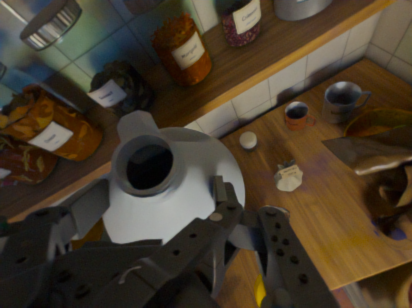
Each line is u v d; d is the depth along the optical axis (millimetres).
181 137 211
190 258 56
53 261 63
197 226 70
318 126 646
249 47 365
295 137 661
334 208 527
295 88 725
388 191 445
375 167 407
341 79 690
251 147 668
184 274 53
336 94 623
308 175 590
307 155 618
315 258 494
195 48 315
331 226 511
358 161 428
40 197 409
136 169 139
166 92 403
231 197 108
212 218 81
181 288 52
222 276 79
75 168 408
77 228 100
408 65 587
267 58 334
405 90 592
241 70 346
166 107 381
